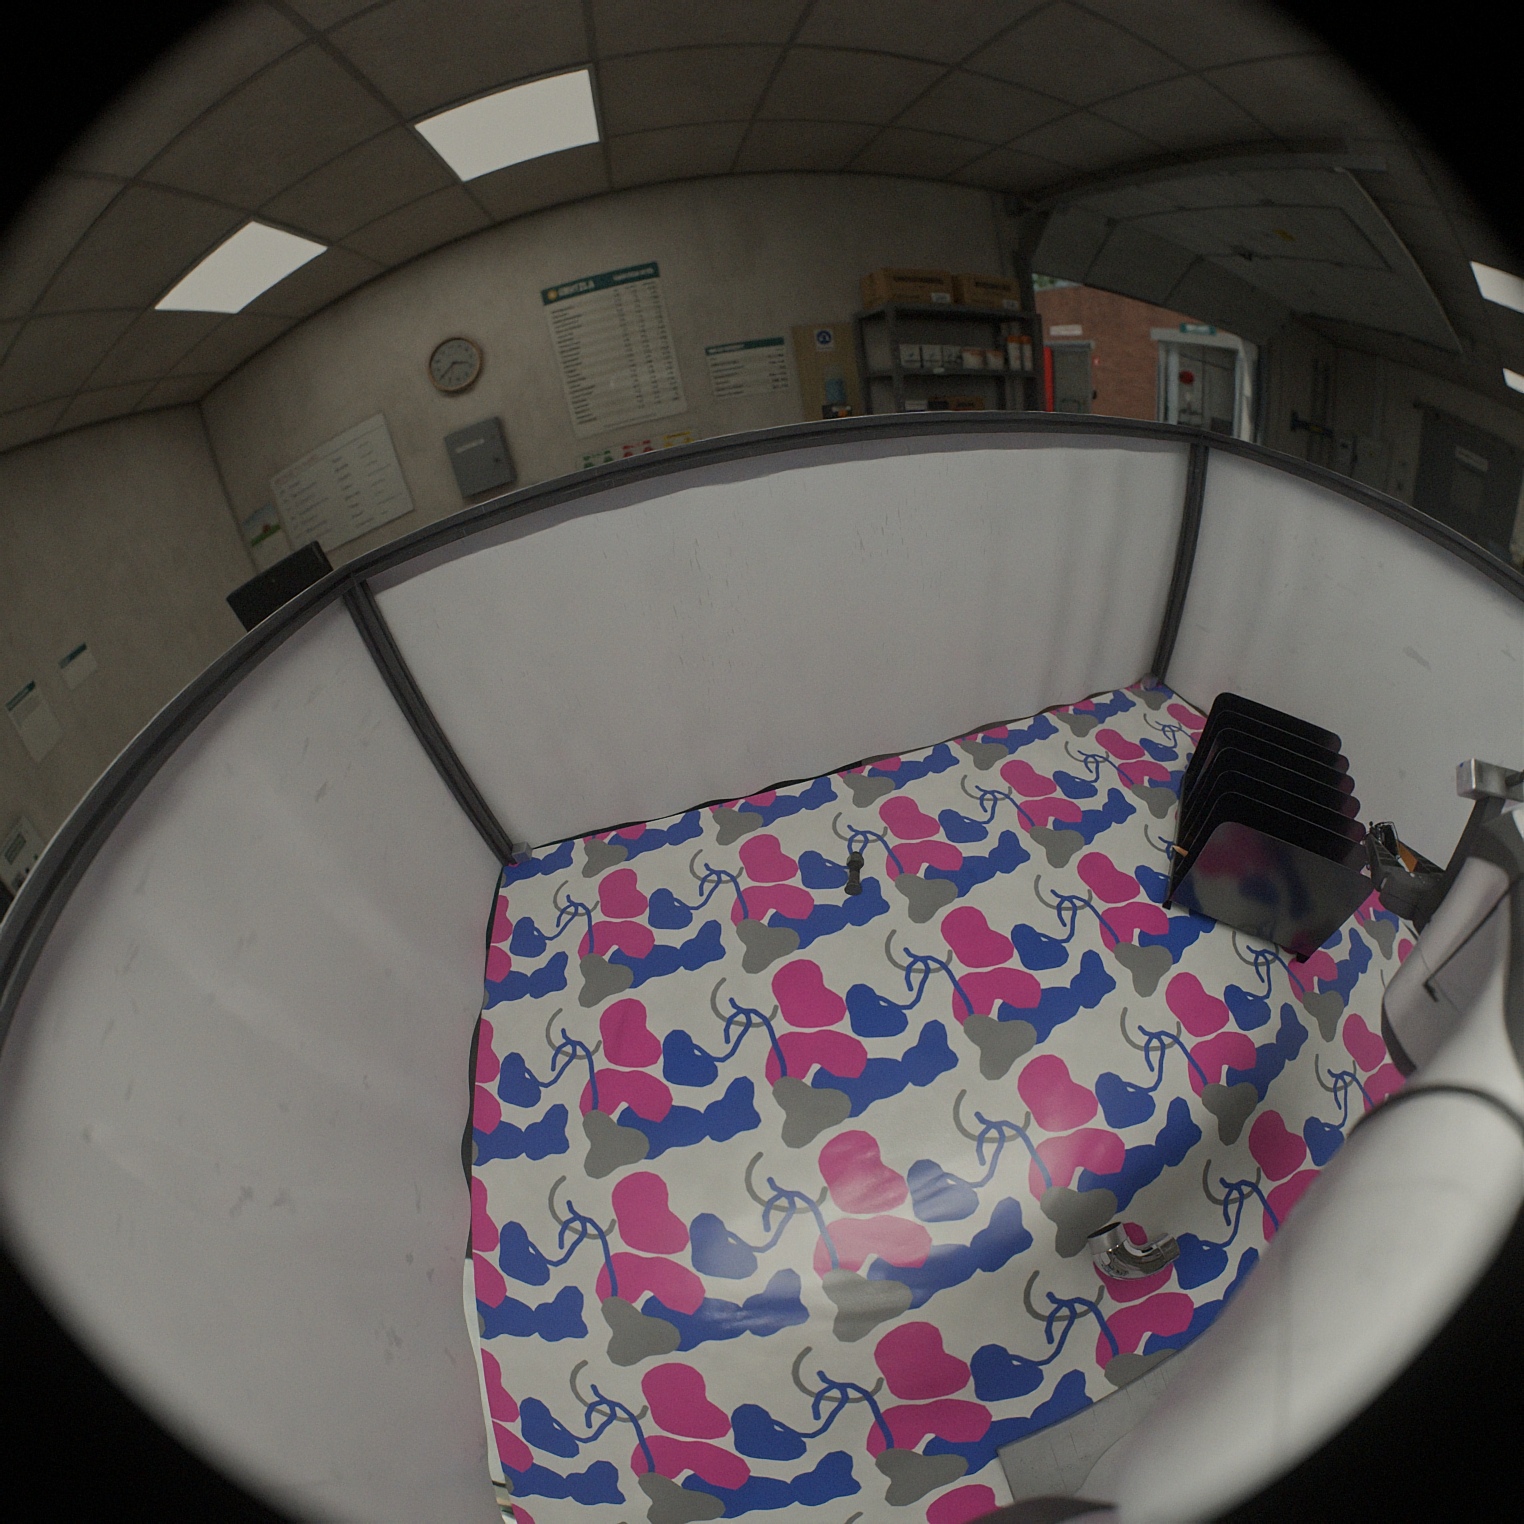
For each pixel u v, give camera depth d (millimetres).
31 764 544
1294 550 513
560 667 707
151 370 741
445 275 1543
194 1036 186
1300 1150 221
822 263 1885
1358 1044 264
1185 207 916
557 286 1746
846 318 2090
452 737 727
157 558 1279
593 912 754
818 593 719
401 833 592
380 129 452
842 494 638
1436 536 207
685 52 544
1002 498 675
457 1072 520
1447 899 94
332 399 1730
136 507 1074
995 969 570
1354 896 310
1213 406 6279
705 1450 151
